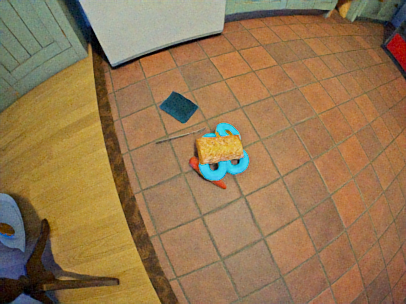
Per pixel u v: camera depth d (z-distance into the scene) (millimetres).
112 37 623
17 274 465
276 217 586
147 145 670
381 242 528
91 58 844
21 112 740
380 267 490
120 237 560
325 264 521
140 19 608
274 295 495
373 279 475
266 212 592
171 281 516
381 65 903
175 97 726
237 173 614
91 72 806
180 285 512
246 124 701
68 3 632
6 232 456
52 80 805
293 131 694
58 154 657
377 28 1142
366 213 576
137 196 608
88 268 515
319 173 636
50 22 556
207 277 522
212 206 600
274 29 927
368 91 795
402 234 527
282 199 606
